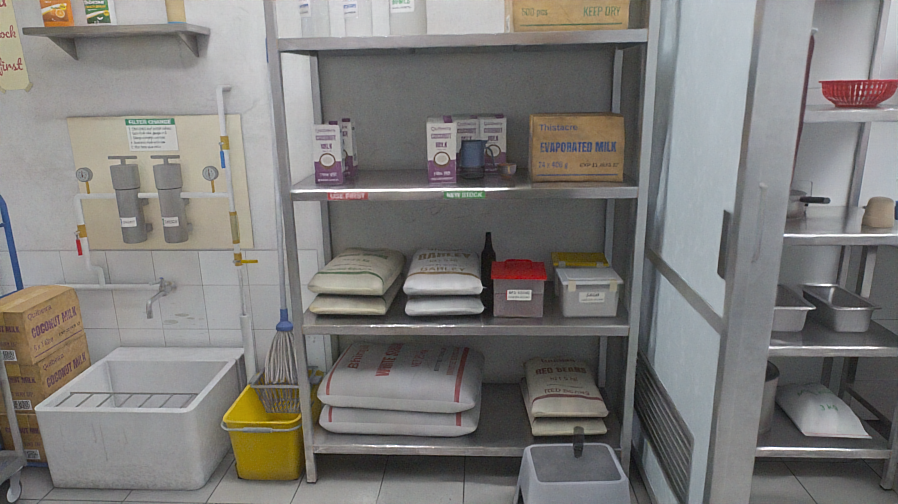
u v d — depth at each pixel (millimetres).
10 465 2070
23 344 2211
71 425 2132
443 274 2048
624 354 2462
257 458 2200
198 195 2347
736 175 1370
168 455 2144
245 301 2561
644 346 2157
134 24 2111
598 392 2191
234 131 2367
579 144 1950
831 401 2198
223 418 2172
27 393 2280
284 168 1906
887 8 2104
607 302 2047
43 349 2287
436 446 2144
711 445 1517
